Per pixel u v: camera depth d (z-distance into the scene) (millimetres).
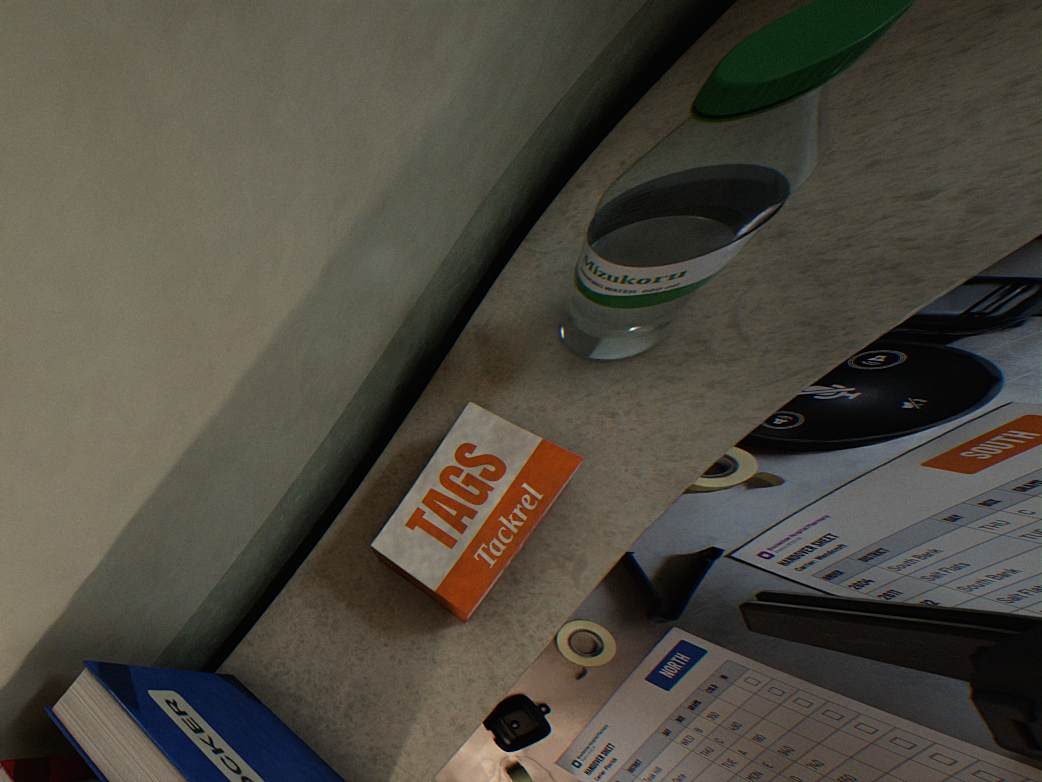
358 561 477
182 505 370
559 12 331
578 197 439
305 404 399
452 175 362
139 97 199
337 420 446
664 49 457
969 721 488
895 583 517
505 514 366
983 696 253
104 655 420
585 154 492
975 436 526
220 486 386
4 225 200
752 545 558
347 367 410
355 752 430
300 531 521
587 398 397
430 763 393
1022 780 475
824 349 340
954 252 333
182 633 482
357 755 428
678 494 351
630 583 600
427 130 316
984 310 532
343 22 232
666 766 546
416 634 430
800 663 526
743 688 535
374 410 484
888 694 504
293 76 234
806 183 370
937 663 286
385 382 469
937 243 337
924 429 522
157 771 284
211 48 203
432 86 296
